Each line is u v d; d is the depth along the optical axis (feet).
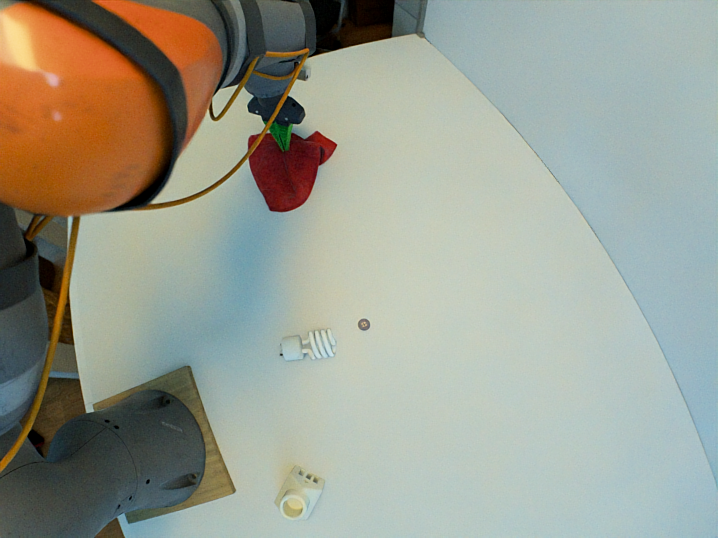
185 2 0.525
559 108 2.057
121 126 0.361
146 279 2.079
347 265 2.127
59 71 0.263
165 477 1.294
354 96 2.734
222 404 1.787
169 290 2.052
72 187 0.363
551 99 2.086
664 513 1.410
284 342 1.787
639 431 1.664
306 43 1.229
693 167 1.271
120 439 1.128
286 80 1.578
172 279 2.082
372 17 6.775
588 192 2.148
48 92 0.264
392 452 1.699
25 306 0.478
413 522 1.536
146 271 2.102
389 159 2.454
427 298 2.047
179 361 1.875
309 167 2.365
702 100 1.065
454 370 1.877
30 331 0.483
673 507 1.416
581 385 1.813
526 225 2.252
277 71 1.464
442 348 1.928
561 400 1.784
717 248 1.272
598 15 1.377
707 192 1.238
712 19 0.811
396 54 3.008
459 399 1.811
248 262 2.132
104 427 1.117
